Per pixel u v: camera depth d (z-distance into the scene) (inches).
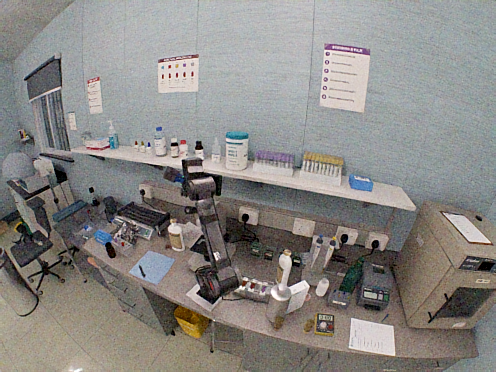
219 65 37.00
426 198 33.42
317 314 29.04
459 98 23.82
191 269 38.16
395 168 33.86
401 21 22.67
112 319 54.04
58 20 43.55
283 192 44.15
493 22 14.09
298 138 38.34
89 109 54.43
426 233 28.02
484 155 25.05
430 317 21.36
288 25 29.81
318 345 25.19
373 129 32.71
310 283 36.04
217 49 35.64
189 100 42.31
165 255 41.69
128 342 48.18
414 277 28.26
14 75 69.55
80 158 66.90
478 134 24.36
